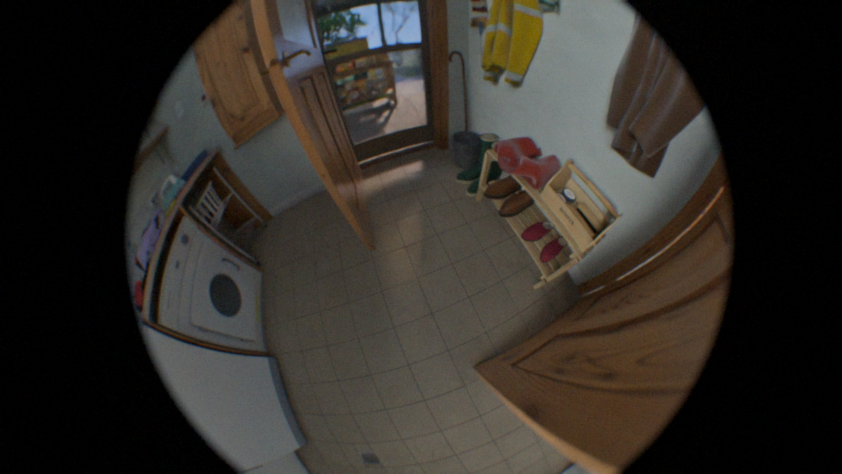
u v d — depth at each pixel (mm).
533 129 753
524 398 223
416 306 831
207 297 334
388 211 1156
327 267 960
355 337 748
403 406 558
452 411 536
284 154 920
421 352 709
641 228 347
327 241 1058
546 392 201
